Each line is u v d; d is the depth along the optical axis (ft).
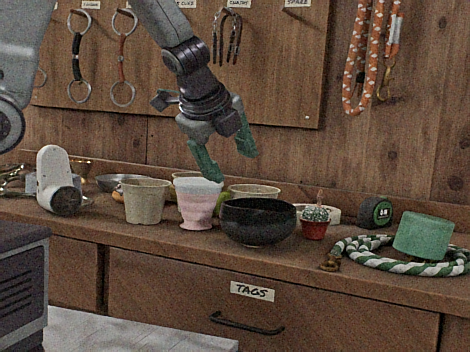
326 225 3.690
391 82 4.258
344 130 4.457
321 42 4.378
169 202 4.622
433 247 3.283
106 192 4.890
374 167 4.394
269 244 3.451
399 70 4.222
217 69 4.785
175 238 3.600
